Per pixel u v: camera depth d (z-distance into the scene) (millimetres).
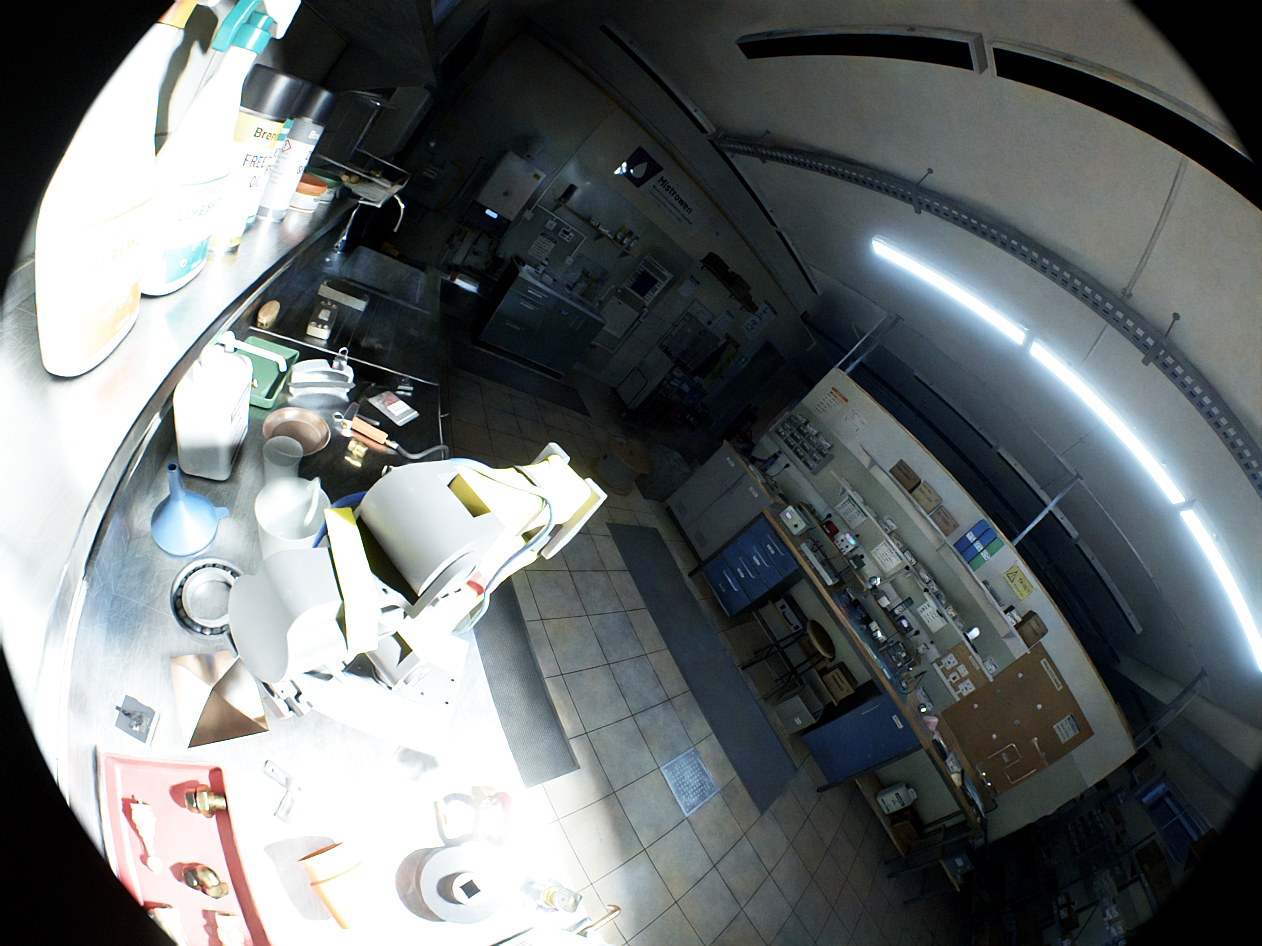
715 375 5844
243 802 150
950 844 1316
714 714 1929
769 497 2787
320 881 130
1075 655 1381
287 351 610
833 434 3007
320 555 144
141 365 90
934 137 861
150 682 137
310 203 342
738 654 2555
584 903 743
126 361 79
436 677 454
